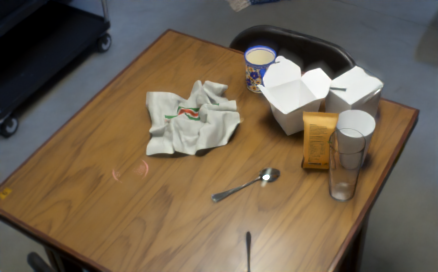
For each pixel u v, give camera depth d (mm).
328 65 1878
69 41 3079
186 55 1890
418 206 2495
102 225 1418
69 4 3609
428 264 2285
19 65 2940
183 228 1415
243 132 1647
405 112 1699
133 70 1839
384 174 1533
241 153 1591
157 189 1502
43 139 2785
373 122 1502
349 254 2012
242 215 1444
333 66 1869
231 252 1366
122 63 3193
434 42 3314
